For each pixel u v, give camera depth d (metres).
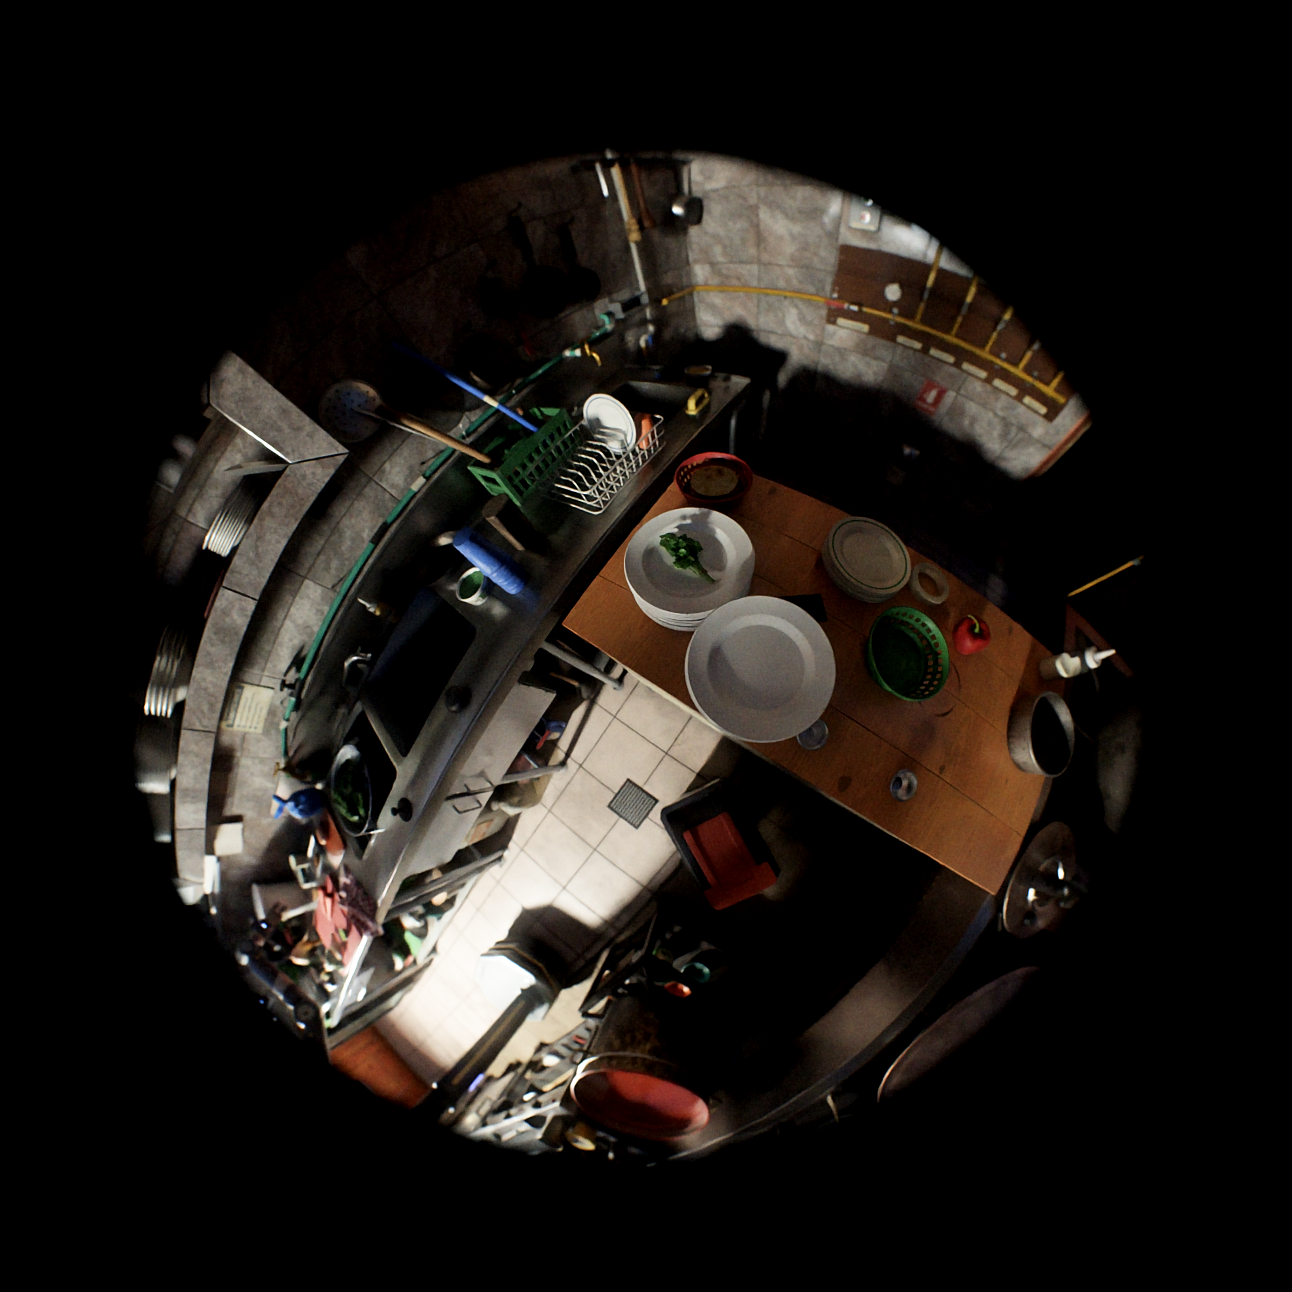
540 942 1.215
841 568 0.493
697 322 1.063
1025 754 0.300
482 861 1.205
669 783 1.342
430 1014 1.117
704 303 0.934
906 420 0.910
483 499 0.878
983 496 0.885
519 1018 0.753
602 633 0.626
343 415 0.392
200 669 0.234
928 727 0.419
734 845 0.783
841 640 0.508
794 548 0.580
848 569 0.491
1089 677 0.360
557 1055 0.820
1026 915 0.218
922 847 0.360
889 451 1.047
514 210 0.263
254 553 0.276
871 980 0.399
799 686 0.386
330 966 0.506
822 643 0.381
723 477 0.622
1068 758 0.244
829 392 1.064
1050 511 1.045
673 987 0.895
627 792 1.371
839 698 0.483
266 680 0.517
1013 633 0.396
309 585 0.554
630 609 0.626
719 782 0.899
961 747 0.387
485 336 0.510
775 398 1.296
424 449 0.646
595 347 0.814
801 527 0.589
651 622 0.607
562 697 1.584
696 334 1.129
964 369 0.511
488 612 0.720
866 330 0.660
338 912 0.576
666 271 0.719
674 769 1.355
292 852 0.696
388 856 0.603
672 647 0.583
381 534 0.657
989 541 1.190
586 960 1.141
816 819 1.134
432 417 0.555
